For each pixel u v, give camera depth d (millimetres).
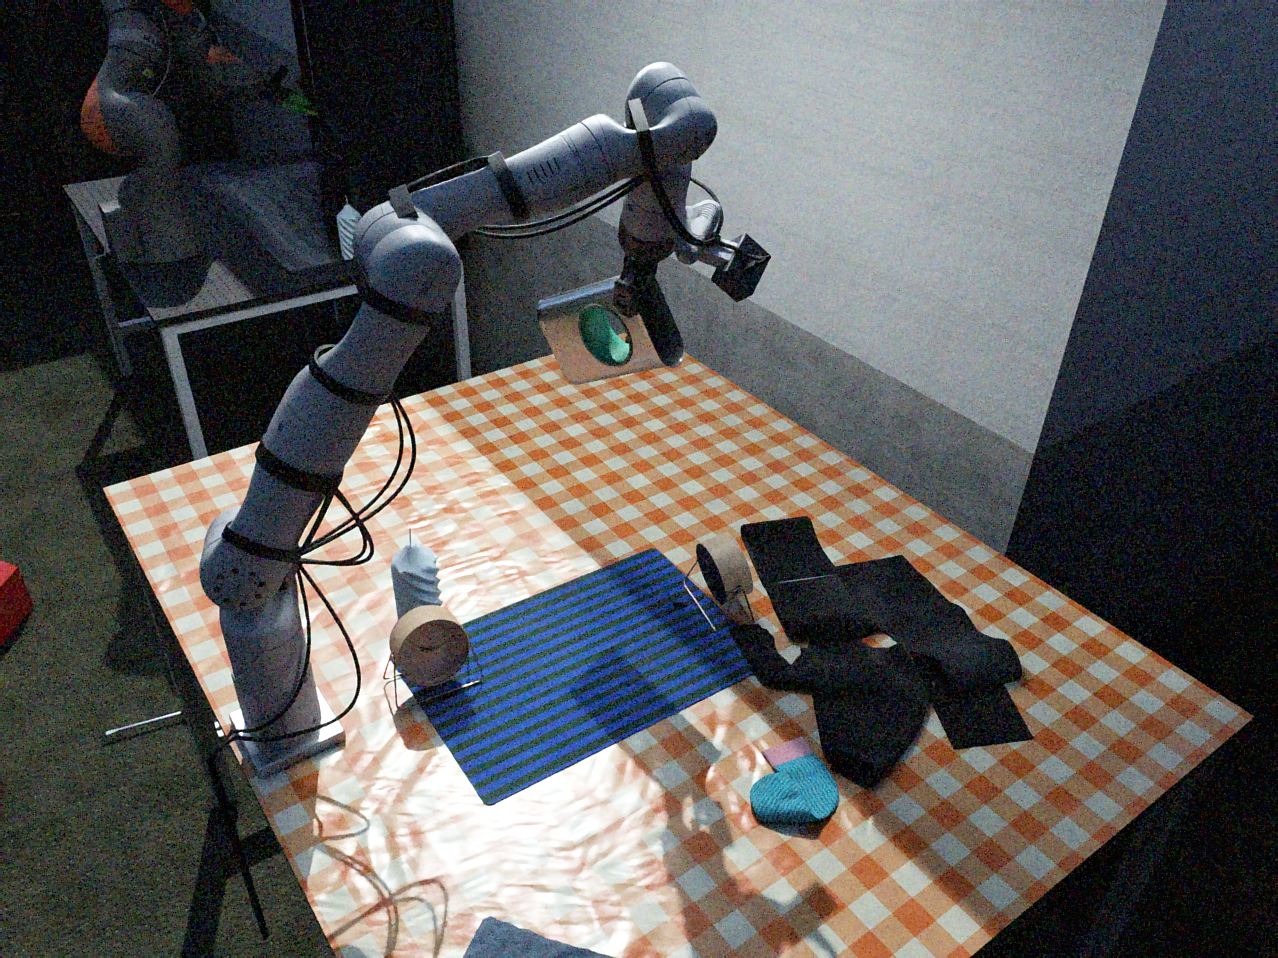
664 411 2085
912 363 1963
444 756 1341
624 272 1294
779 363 2283
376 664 1474
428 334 3909
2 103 4516
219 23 4778
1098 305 1680
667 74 1048
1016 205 1671
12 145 4613
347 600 1585
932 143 1765
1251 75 1621
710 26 2118
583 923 1152
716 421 2058
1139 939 2113
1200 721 1430
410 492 1826
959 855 1240
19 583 2730
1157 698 1464
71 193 3369
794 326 2203
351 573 1639
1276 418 2513
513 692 1434
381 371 1047
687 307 2497
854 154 1914
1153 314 1820
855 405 2128
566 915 1159
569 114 2646
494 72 2886
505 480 1866
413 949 1121
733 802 1294
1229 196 1778
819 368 2181
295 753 1316
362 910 1157
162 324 2644
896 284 1932
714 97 2177
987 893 1198
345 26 3339
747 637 1534
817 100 1946
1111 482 2073
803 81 1959
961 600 1628
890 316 1970
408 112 3121
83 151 4789
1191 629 2902
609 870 1209
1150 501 2260
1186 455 2259
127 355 3777
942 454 1975
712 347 2466
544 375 2194
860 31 1813
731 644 1527
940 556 1719
